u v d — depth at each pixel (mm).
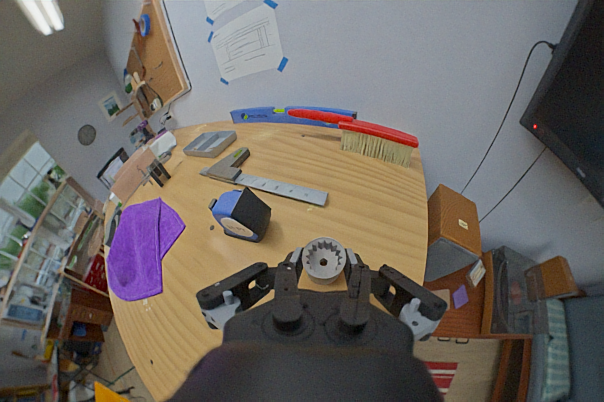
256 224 163
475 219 201
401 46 144
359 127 246
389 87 240
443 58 110
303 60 267
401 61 173
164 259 190
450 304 267
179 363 85
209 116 574
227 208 151
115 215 266
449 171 298
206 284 165
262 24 189
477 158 209
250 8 143
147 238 189
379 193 223
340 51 216
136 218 191
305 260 131
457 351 345
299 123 395
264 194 248
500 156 148
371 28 139
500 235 257
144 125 711
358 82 267
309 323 52
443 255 223
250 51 270
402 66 182
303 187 233
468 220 205
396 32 122
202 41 238
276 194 245
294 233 200
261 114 418
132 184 356
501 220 230
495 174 185
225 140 356
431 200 307
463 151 230
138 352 72
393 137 225
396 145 260
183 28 173
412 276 143
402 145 232
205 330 125
